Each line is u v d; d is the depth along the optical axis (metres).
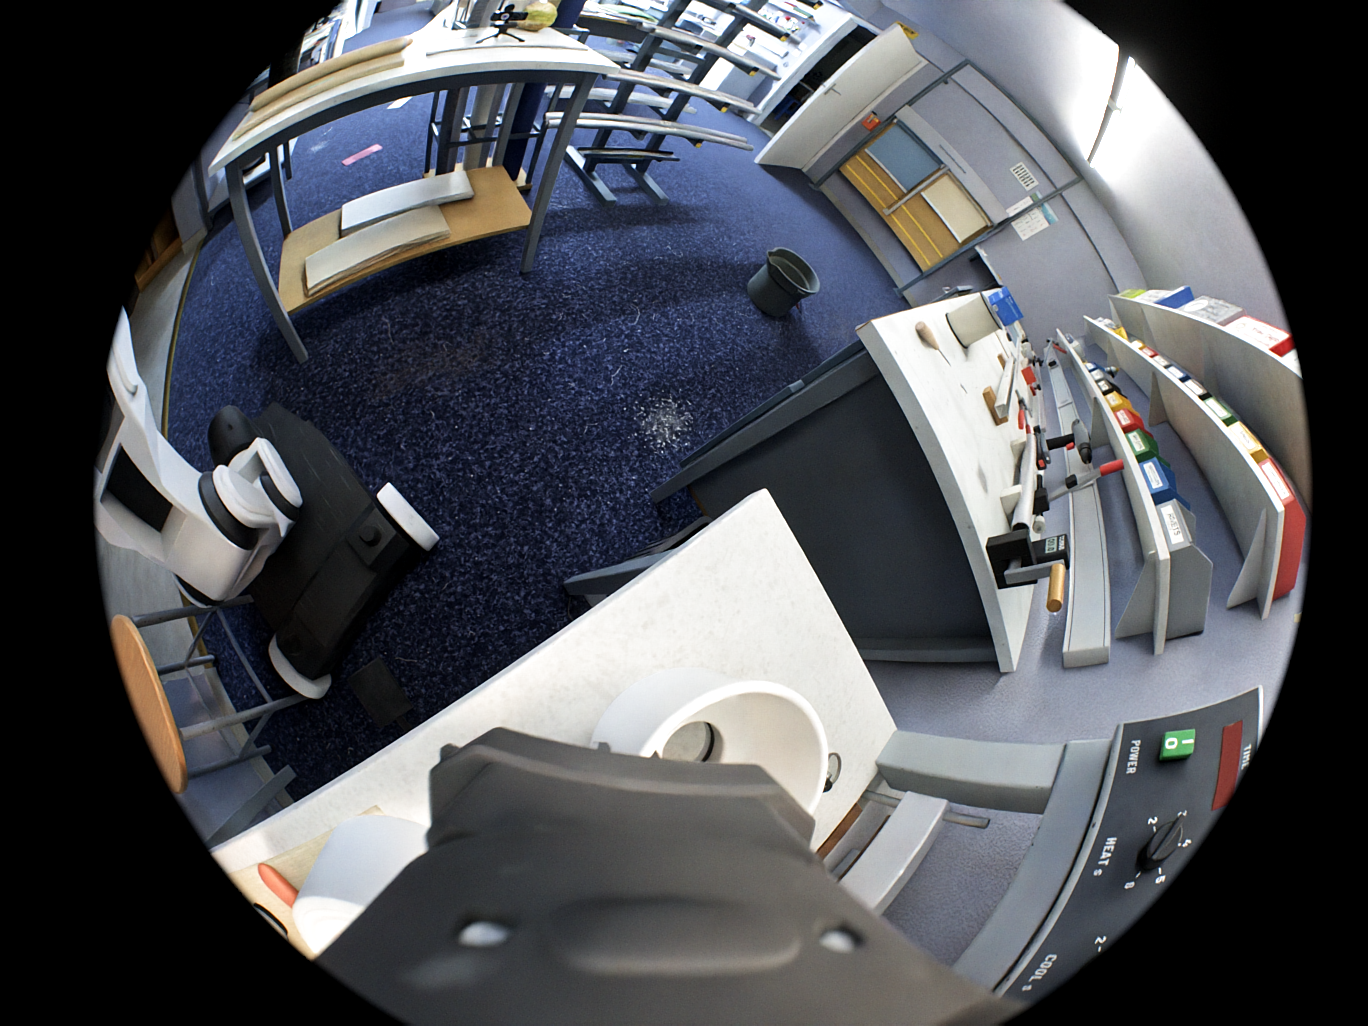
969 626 0.612
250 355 0.551
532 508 1.027
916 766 0.279
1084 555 0.541
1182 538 0.220
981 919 0.143
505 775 0.069
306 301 0.559
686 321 1.499
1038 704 0.409
